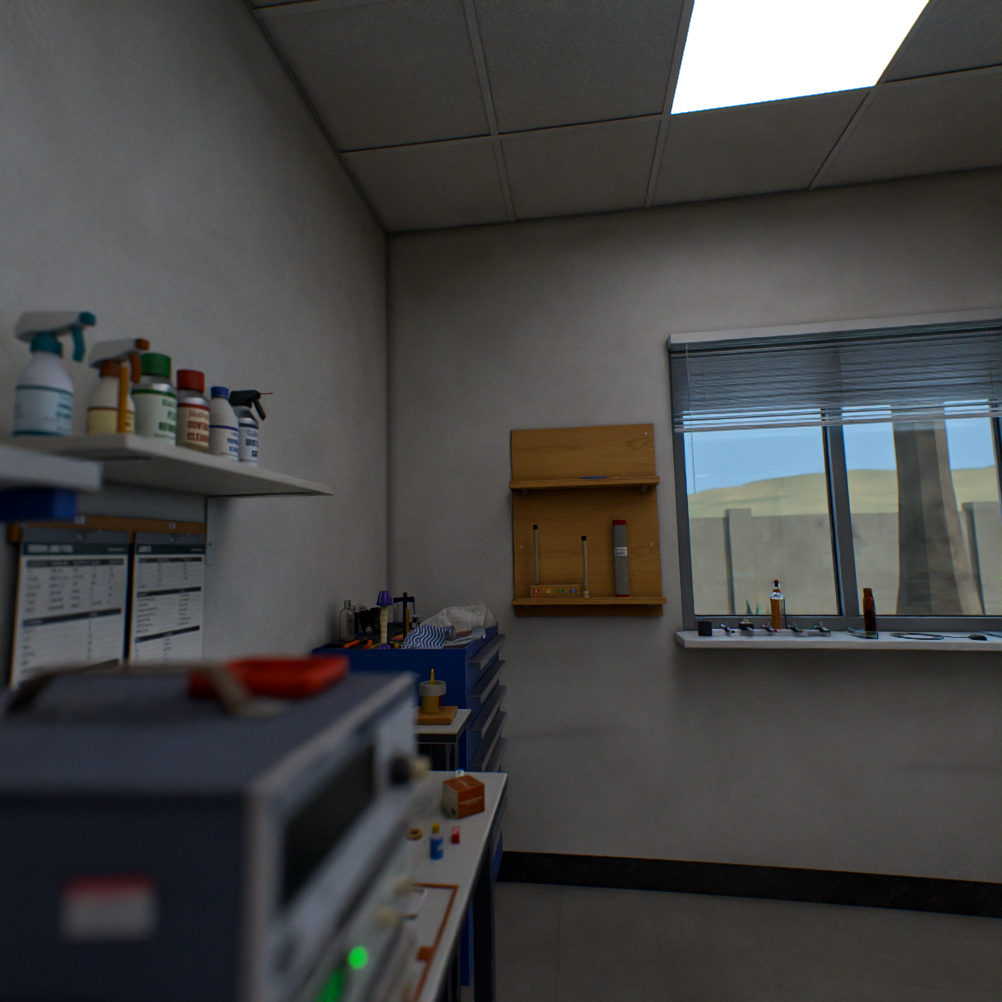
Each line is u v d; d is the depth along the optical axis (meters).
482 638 1.879
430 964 0.714
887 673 2.106
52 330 0.795
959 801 2.039
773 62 1.702
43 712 0.374
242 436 1.252
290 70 1.695
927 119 1.965
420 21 1.554
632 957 1.795
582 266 2.410
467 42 1.617
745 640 1.994
